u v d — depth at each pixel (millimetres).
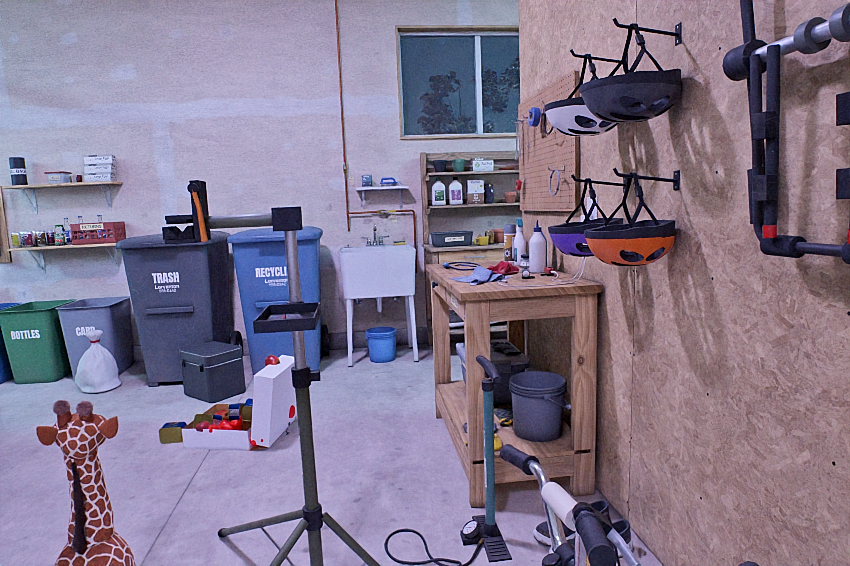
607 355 2027
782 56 1105
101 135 4151
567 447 2147
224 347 3536
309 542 1502
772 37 1127
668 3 1495
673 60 1493
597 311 2094
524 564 1755
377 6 4251
